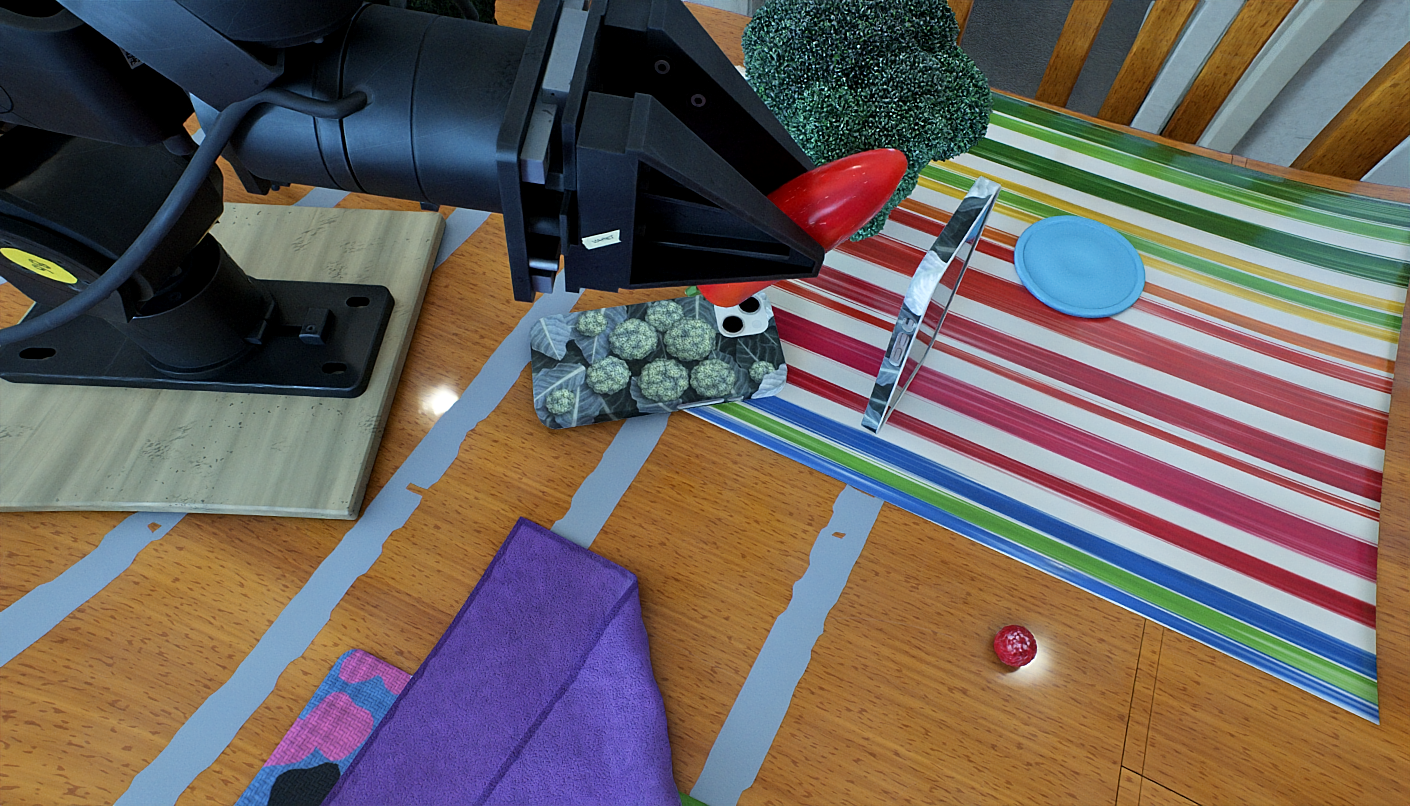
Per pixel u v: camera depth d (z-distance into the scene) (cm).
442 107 24.5
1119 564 42.5
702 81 27.7
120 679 39.5
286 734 37.9
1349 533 43.6
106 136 26.4
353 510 42.8
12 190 33.8
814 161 40.1
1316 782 37.8
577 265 27.5
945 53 41.3
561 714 38.1
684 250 29.5
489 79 24.6
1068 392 47.8
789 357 48.9
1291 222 54.7
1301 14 112.4
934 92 39.5
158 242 26.8
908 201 55.4
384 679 39.1
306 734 37.9
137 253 26.9
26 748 38.4
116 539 42.9
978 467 45.3
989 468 45.2
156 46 22.0
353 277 50.2
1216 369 48.7
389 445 45.7
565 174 24.6
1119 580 42.1
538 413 45.6
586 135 23.3
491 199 26.6
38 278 37.2
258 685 39.2
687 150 24.8
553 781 36.5
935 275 33.5
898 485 44.7
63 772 37.8
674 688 39.2
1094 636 40.7
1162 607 41.4
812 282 51.8
